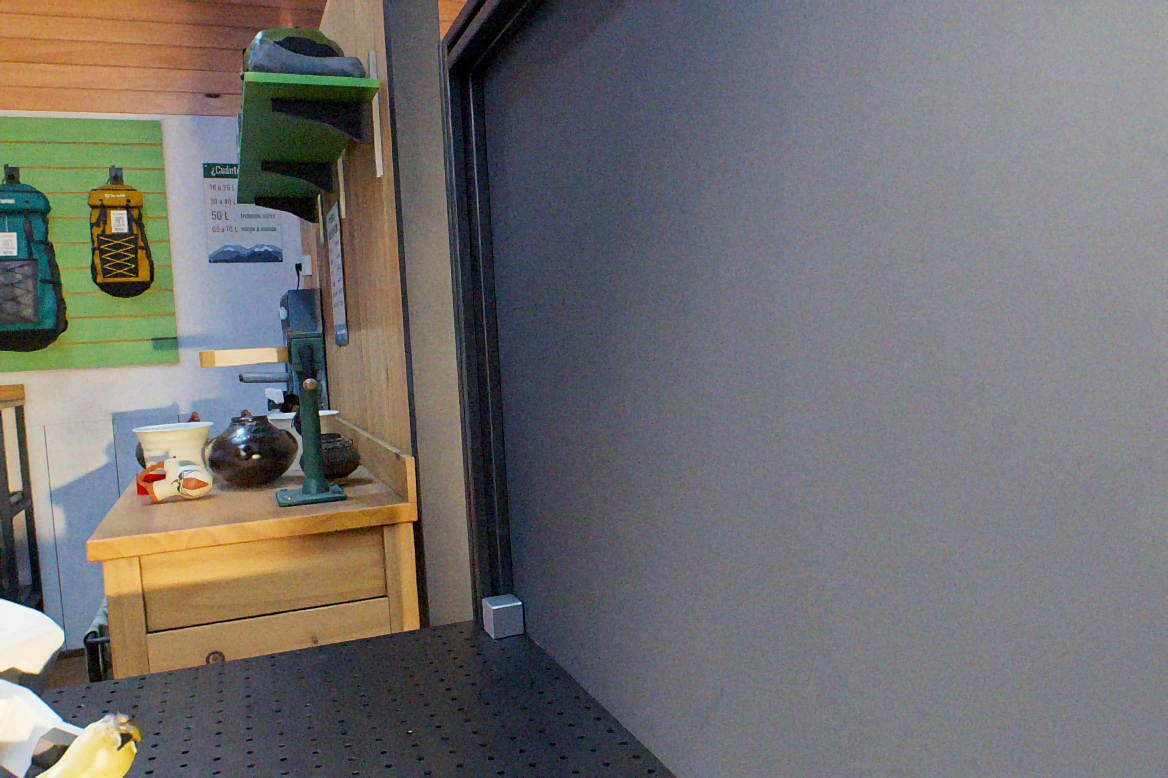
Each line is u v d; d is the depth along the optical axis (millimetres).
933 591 377
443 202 1736
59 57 3435
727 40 497
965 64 339
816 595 457
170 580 1618
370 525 1726
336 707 788
